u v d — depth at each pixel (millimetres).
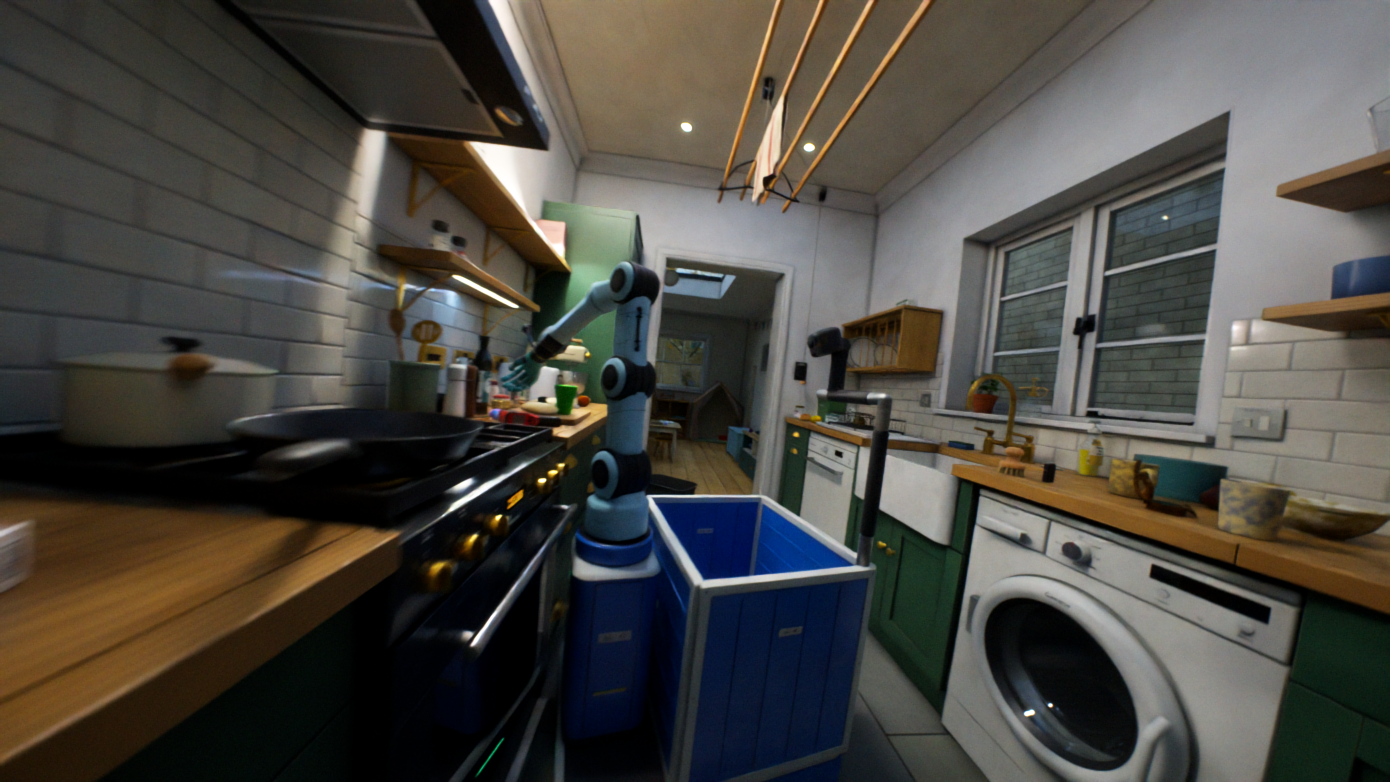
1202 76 1025
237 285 638
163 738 191
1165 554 658
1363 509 633
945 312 2035
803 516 2354
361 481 437
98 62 444
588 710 783
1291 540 595
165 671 163
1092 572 772
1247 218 920
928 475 1251
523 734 787
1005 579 947
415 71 664
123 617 188
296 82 692
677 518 1238
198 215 570
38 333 425
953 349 1965
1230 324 937
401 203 1025
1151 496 728
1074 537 816
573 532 1305
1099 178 1324
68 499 305
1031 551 915
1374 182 662
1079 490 895
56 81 414
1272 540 576
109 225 474
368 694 353
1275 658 516
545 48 1728
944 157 2115
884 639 1483
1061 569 838
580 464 1313
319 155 759
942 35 1473
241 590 223
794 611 762
